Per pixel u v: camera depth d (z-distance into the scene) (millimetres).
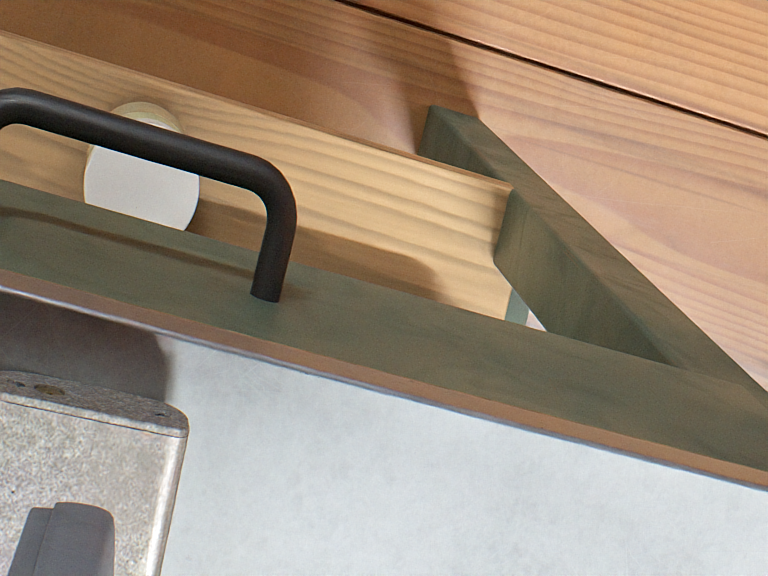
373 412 491
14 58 954
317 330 539
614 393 585
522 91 1300
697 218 1344
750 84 1344
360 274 1014
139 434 455
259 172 547
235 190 992
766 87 1348
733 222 1352
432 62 1281
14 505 448
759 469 544
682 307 1348
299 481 488
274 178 549
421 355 551
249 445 483
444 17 1280
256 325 521
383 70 1273
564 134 1311
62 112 530
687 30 1327
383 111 1276
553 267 922
